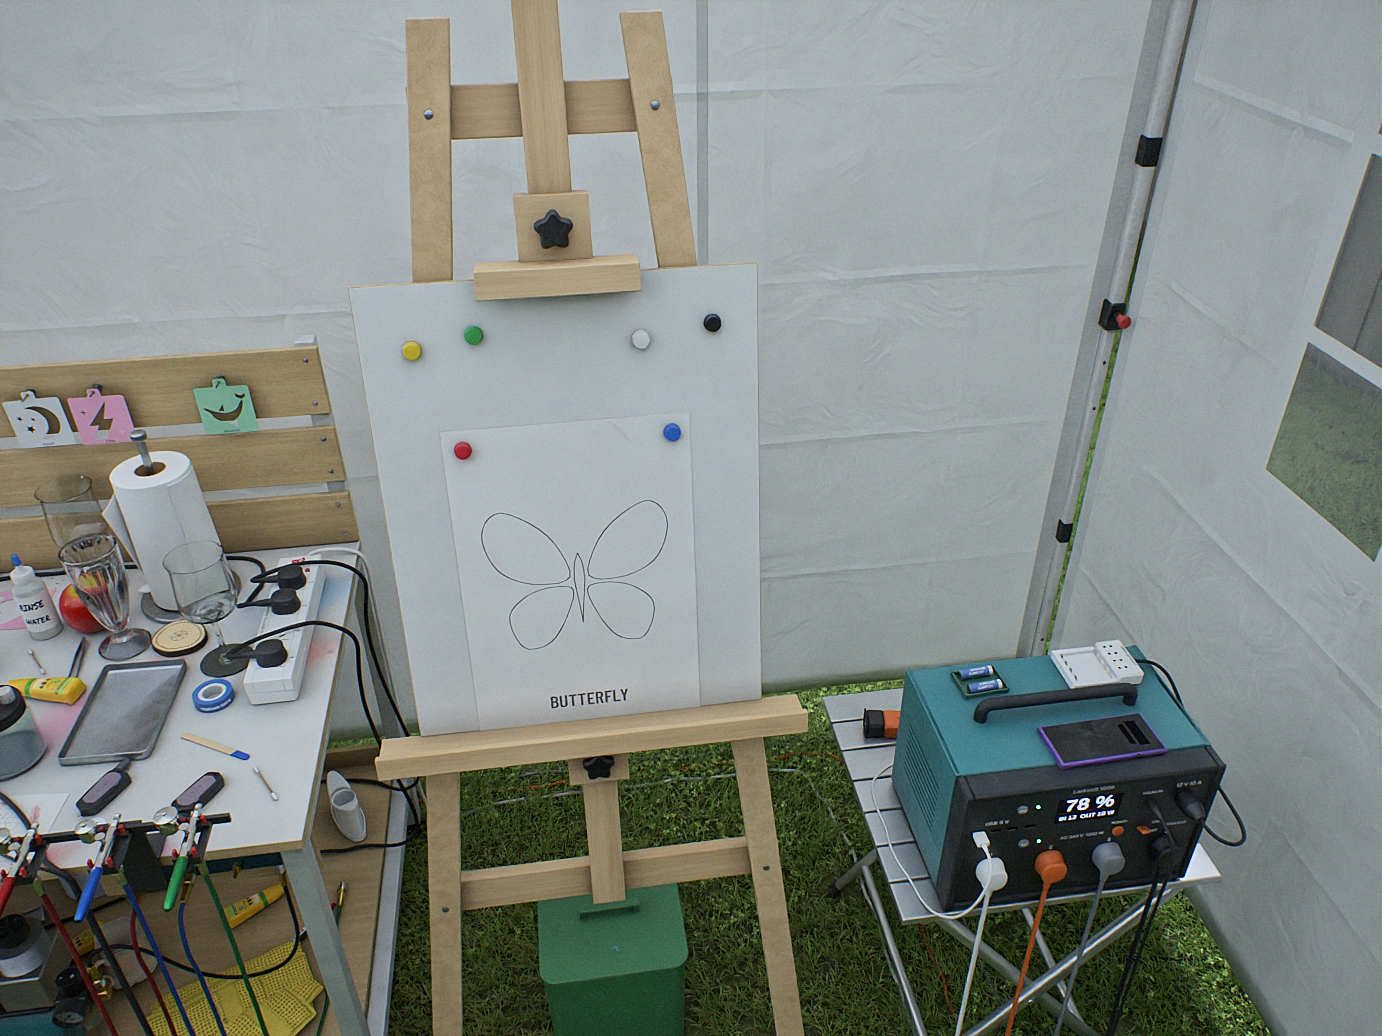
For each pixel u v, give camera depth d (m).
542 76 1.132
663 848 1.610
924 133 1.821
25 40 1.550
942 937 2.057
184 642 1.613
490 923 2.077
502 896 1.581
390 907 1.912
